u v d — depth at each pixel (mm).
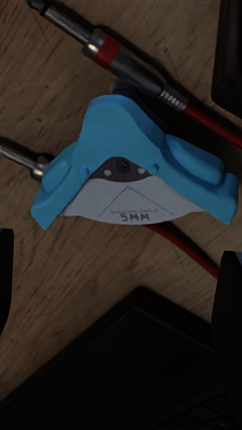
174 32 240
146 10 235
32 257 361
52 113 280
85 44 238
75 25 237
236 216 306
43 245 351
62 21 235
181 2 231
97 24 244
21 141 296
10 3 244
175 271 345
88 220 328
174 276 349
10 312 408
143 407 432
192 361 376
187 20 235
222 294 119
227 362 109
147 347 374
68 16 243
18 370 465
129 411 439
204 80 253
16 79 270
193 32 238
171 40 243
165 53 247
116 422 457
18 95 276
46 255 357
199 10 232
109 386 419
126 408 437
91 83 264
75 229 335
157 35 242
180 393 408
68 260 356
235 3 194
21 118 286
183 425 436
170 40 243
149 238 330
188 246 320
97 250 345
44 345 431
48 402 453
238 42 173
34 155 301
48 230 340
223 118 265
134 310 349
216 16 232
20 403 464
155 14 236
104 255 347
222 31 188
